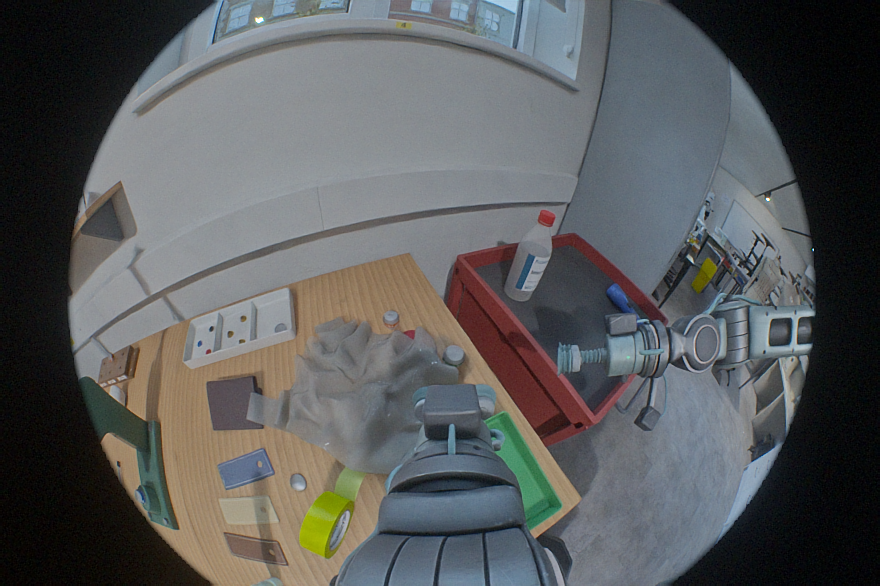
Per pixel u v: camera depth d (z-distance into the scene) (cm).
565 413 33.2
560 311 50.0
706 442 73.2
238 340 32.3
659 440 89.3
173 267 25.9
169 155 15.4
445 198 52.3
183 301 34.6
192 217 26.9
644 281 61.1
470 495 7.4
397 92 33.6
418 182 46.3
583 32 27.3
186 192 23.0
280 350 33.4
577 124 55.7
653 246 54.8
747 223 158.2
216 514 9.9
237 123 22.1
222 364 28.5
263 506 14.9
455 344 39.1
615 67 35.1
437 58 30.3
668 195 43.9
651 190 48.9
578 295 54.7
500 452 26.4
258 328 35.0
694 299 218.3
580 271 62.6
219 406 21.8
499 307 43.9
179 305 34.2
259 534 11.2
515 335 41.6
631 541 41.1
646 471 75.6
